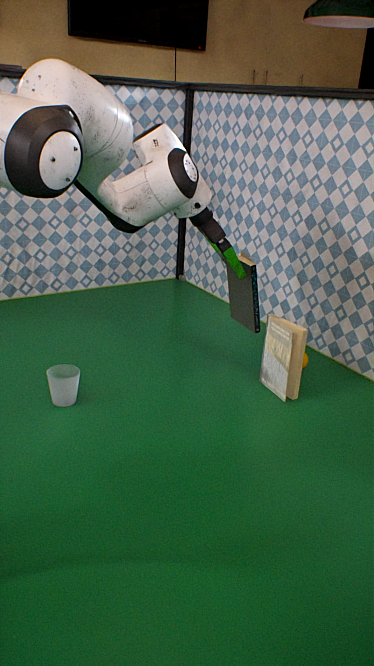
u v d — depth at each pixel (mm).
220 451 1060
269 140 1537
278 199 1545
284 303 1592
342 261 1388
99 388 1253
